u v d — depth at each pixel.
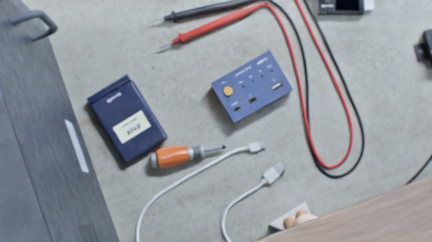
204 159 1.091
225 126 1.095
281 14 1.108
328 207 1.085
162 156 1.071
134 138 1.079
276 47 1.104
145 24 1.107
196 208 1.086
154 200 1.084
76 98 1.099
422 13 1.107
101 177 1.090
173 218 1.085
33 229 0.687
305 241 0.546
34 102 0.820
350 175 1.089
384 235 0.546
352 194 1.087
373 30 1.106
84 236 0.828
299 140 1.093
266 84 1.078
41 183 0.714
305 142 1.093
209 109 1.097
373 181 1.088
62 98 1.021
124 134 1.079
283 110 1.097
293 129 1.094
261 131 1.094
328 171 1.089
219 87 1.077
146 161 1.091
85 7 1.110
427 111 1.096
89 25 1.108
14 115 0.703
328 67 1.098
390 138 1.093
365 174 1.089
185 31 1.106
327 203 1.086
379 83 1.099
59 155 0.855
